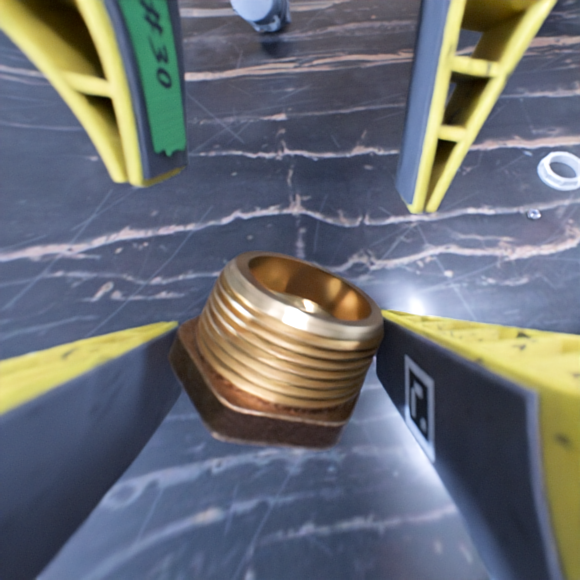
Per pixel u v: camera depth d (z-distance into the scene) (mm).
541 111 499
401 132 488
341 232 405
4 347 354
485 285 363
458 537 261
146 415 66
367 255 387
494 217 407
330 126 501
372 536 262
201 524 273
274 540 265
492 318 344
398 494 274
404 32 623
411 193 65
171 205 436
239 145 488
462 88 71
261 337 65
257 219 420
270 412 64
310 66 580
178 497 281
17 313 370
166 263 393
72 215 434
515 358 54
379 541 261
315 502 273
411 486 276
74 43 57
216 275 382
